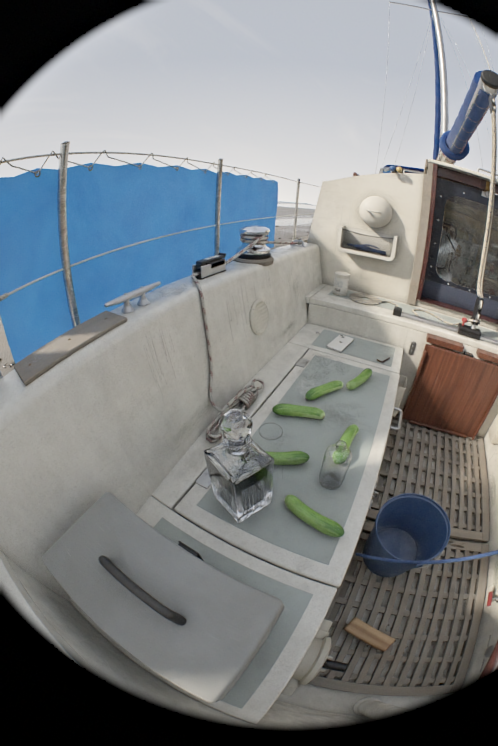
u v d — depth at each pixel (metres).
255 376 0.992
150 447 0.551
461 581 0.598
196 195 1.004
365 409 0.875
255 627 0.220
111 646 0.187
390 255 1.365
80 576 0.214
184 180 0.891
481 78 0.624
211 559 0.431
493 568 0.592
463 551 0.716
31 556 0.212
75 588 0.192
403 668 0.346
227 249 1.379
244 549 0.465
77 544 0.258
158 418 0.580
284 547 0.475
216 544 0.464
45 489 0.290
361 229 1.369
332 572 0.427
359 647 0.447
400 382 1.254
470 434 1.231
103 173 0.529
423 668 0.337
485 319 1.267
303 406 0.821
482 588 0.544
